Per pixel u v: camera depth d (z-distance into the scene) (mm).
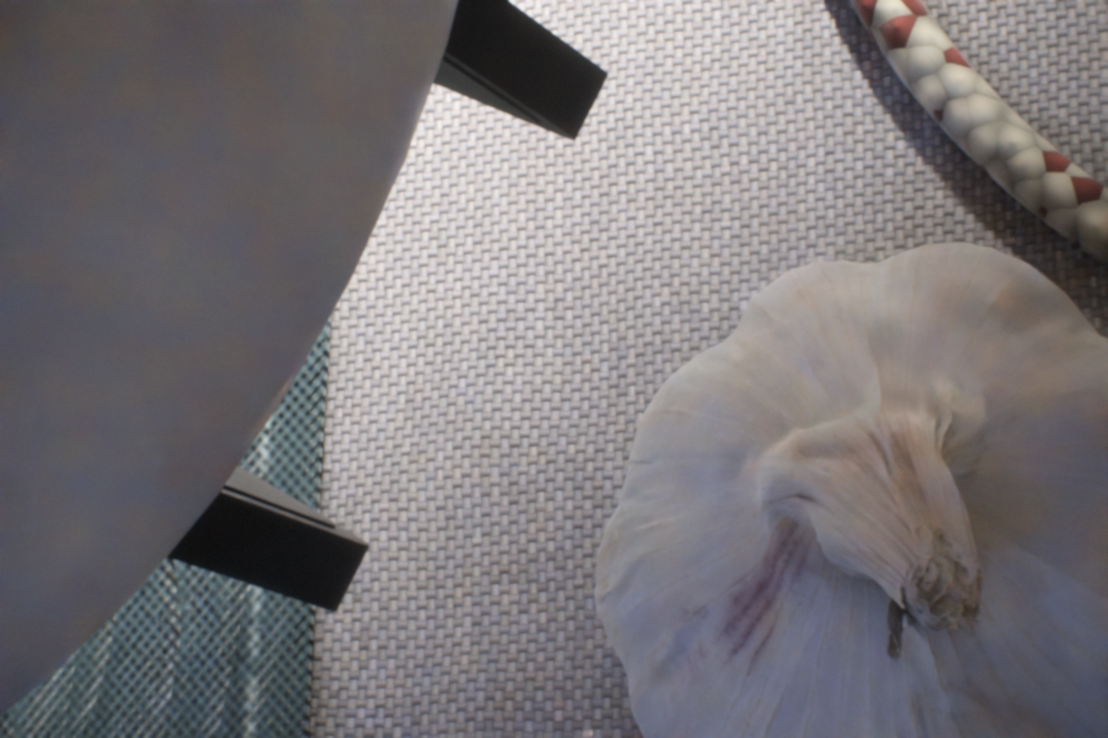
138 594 243
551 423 237
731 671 186
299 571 128
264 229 96
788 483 179
